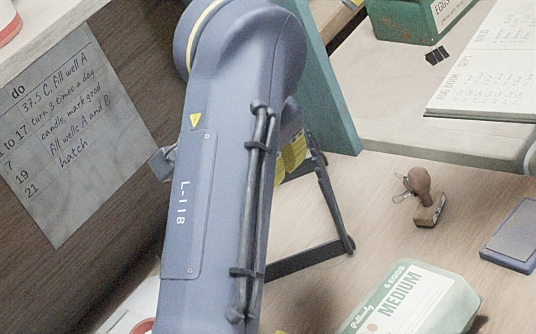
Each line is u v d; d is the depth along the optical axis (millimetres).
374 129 1169
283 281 991
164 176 690
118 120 1081
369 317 798
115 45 1063
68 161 1032
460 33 1284
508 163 1017
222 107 563
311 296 952
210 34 573
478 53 1192
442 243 938
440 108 1123
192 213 546
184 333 523
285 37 594
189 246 540
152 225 1156
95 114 1052
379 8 1311
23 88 970
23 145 981
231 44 565
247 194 544
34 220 1008
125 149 1097
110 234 1102
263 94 574
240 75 570
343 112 1093
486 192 976
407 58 1287
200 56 580
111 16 1052
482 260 894
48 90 995
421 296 793
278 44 590
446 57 1241
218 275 534
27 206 997
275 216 1099
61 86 1008
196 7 596
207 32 576
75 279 1069
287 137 712
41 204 1011
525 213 904
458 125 1101
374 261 958
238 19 565
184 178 561
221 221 543
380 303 807
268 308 964
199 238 539
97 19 1037
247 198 543
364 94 1253
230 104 564
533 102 1053
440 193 980
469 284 874
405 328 770
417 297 794
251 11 567
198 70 582
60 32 751
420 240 956
